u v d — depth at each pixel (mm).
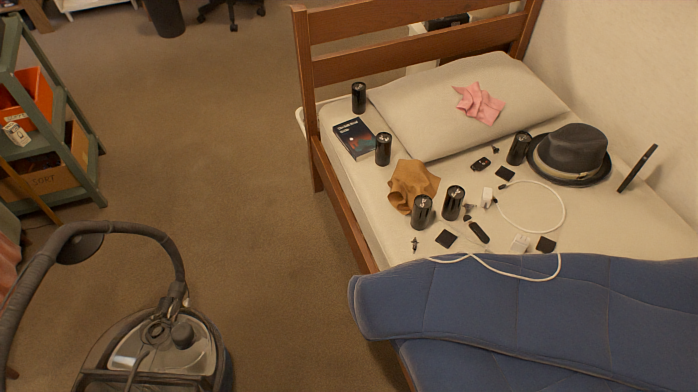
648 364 1012
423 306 1110
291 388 1554
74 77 2677
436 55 1722
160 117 2443
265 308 1740
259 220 2003
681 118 1307
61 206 2067
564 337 1054
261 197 2085
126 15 3111
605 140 1368
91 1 3039
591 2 1494
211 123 2407
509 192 1393
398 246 1271
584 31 1555
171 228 1982
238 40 2899
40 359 1628
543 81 1824
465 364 1042
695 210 1346
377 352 1628
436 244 1274
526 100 1503
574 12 1574
